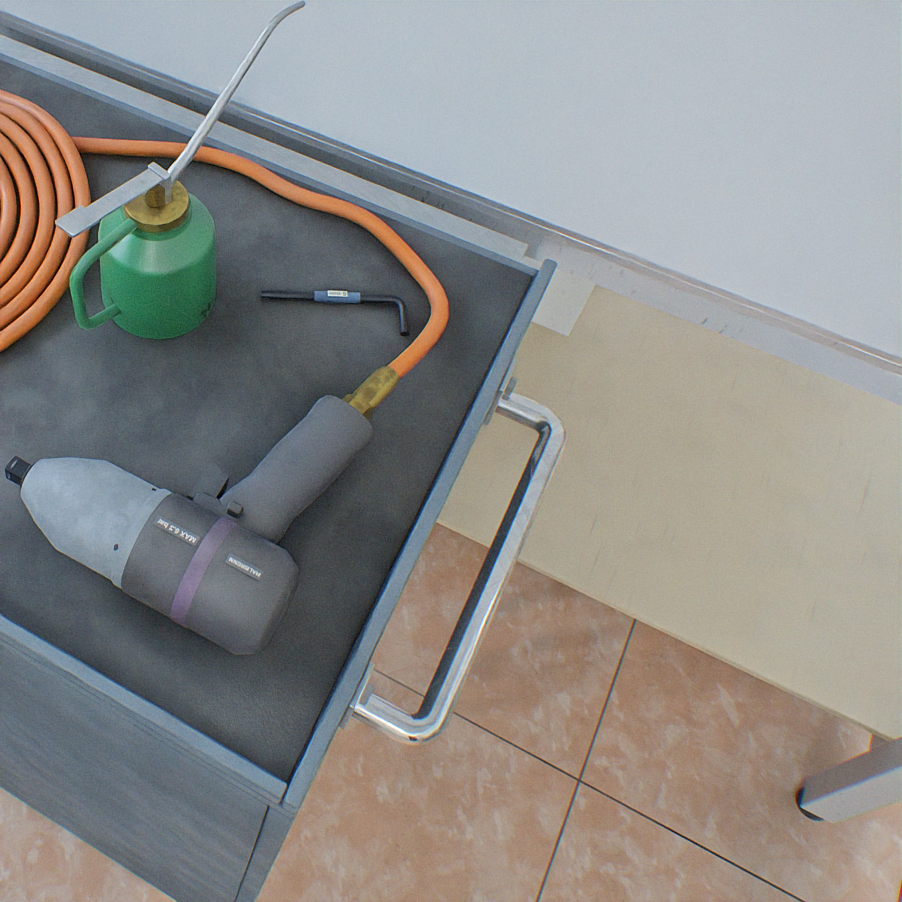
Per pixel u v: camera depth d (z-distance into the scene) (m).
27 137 0.853
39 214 0.838
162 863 1.079
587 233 0.850
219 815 0.716
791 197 0.732
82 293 0.703
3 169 0.840
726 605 1.368
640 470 1.475
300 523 0.690
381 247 0.814
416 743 0.681
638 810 1.451
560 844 1.429
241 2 0.855
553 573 1.396
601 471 1.475
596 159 0.792
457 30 0.770
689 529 1.426
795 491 1.453
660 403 1.533
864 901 1.385
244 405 0.740
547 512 1.443
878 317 0.769
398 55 0.814
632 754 1.491
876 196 0.699
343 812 1.457
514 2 0.730
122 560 0.622
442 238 0.820
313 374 0.752
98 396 0.746
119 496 0.634
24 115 0.864
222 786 0.640
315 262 0.807
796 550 1.406
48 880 1.418
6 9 1.012
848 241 0.735
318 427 0.681
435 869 1.416
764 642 1.340
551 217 0.857
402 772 1.483
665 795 1.460
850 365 0.835
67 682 0.648
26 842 1.444
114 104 0.907
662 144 0.753
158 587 0.615
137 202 0.705
